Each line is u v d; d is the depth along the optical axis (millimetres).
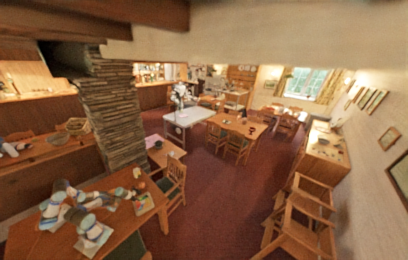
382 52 204
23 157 1781
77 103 3791
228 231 1700
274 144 3562
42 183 1545
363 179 1318
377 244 885
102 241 871
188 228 1715
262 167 2762
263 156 3089
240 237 1646
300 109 3924
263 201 2084
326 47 242
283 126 3620
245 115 5024
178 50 498
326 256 950
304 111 4873
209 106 5098
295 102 4970
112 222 1114
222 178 2468
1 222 1410
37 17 456
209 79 7327
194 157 2977
